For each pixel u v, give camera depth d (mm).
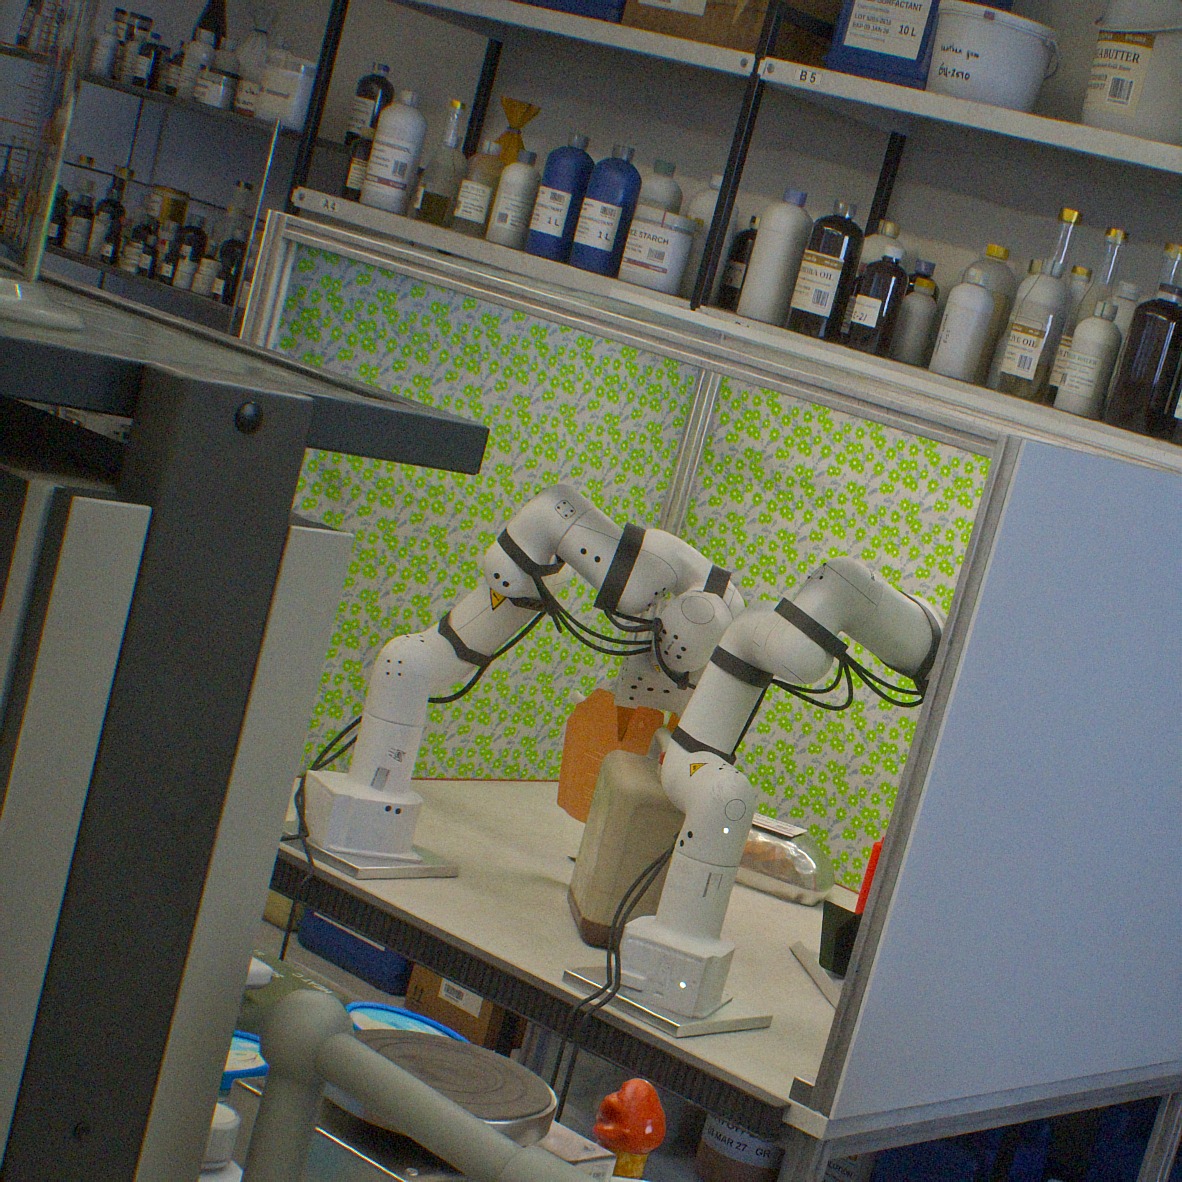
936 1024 2977
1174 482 3021
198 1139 1205
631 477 4112
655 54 4431
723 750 3161
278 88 5021
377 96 5244
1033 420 3517
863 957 2846
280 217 3366
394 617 3785
